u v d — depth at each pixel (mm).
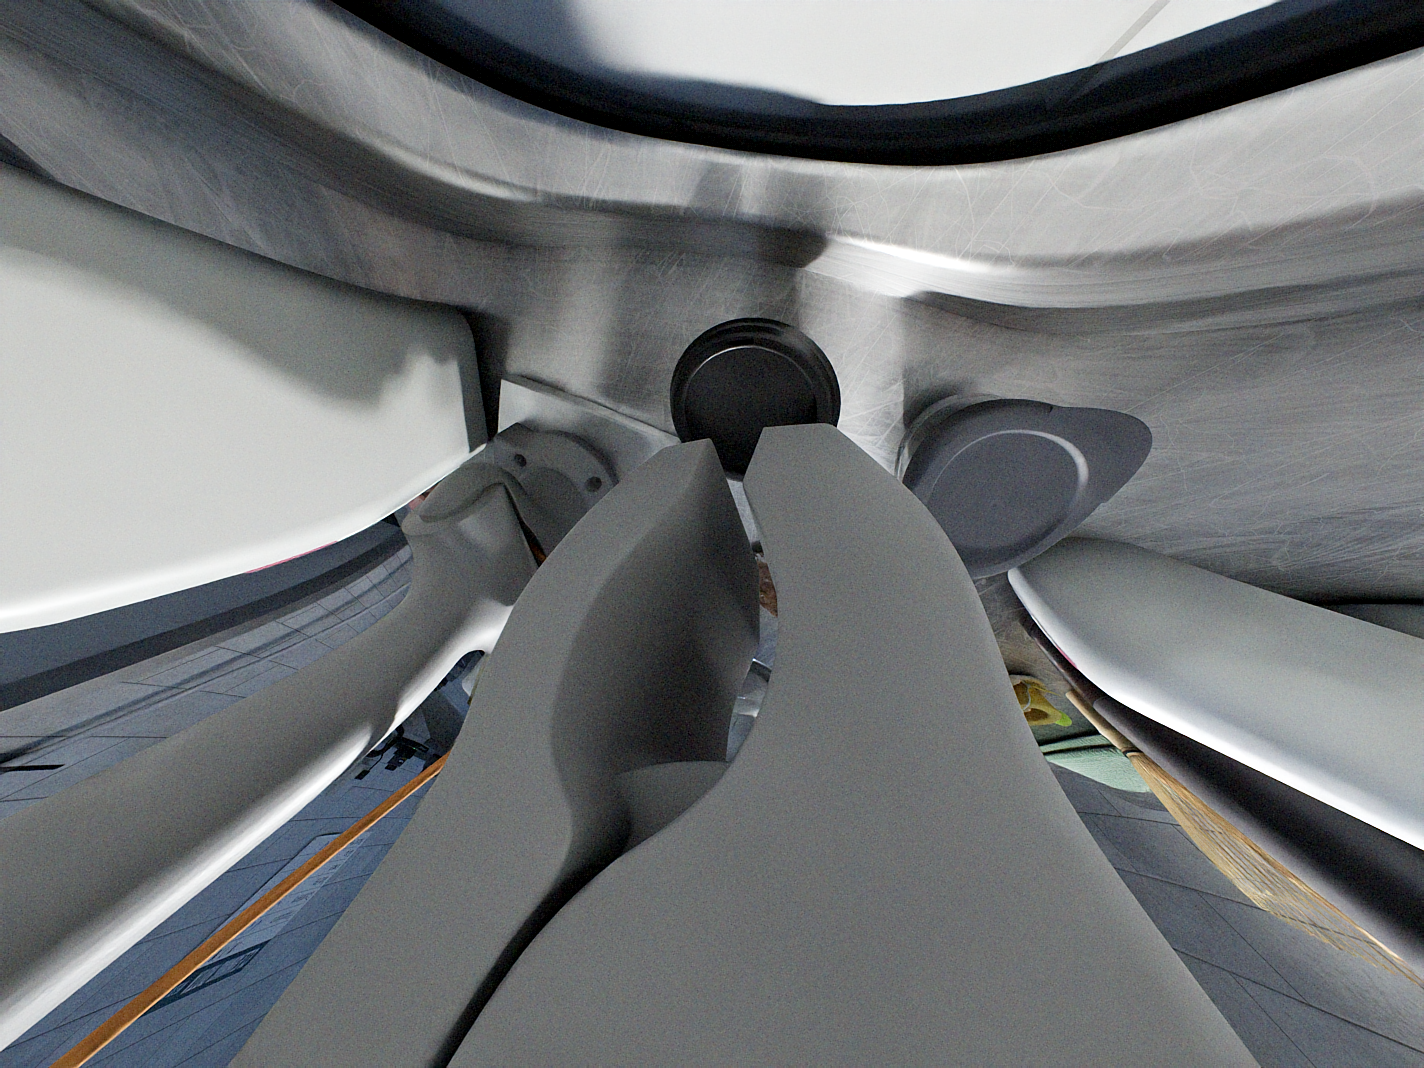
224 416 128
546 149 85
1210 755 178
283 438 138
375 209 187
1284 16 68
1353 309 136
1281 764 137
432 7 84
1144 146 70
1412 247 87
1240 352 151
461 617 152
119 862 89
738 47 65
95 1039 103
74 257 114
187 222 225
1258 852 250
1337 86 69
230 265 132
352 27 87
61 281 113
